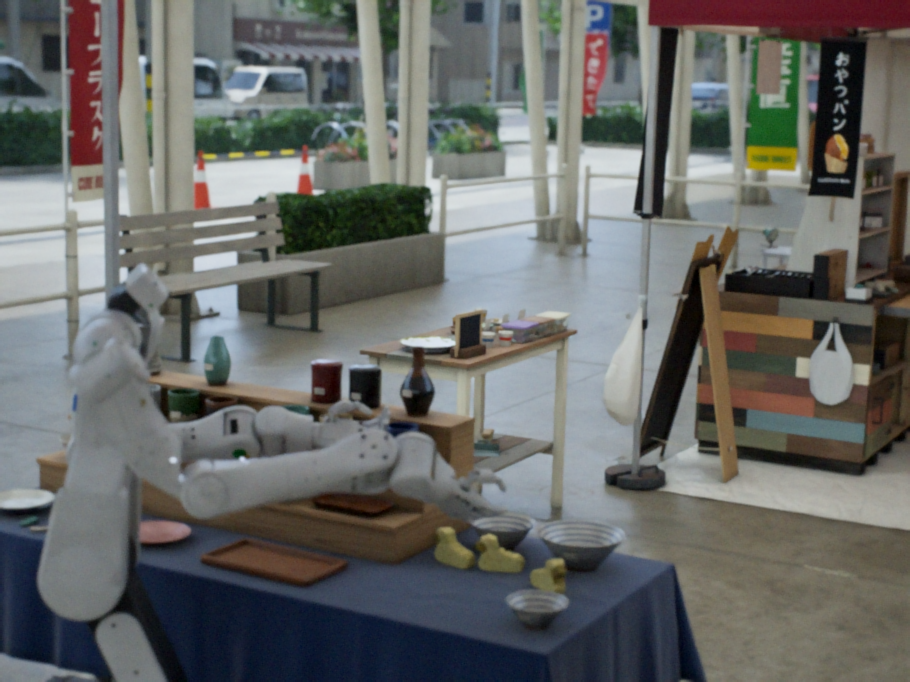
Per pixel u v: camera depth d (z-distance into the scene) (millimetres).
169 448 2614
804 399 6826
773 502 6317
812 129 6888
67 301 9002
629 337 6357
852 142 5928
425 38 12941
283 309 10791
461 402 5377
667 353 6554
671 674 3235
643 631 3105
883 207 7513
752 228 13965
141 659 2872
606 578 3139
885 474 6810
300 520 3289
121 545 2800
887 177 7484
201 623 3096
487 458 5872
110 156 3930
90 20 8927
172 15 10184
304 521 3284
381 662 2889
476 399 6277
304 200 10961
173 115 10297
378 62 13244
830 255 6737
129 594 2863
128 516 2829
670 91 6543
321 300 11118
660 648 3169
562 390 6079
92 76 9004
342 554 3251
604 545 3117
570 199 15883
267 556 3203
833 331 6719
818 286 6749
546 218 14376
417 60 12938
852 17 5830
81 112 8933
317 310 10155
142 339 2897
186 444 3077
